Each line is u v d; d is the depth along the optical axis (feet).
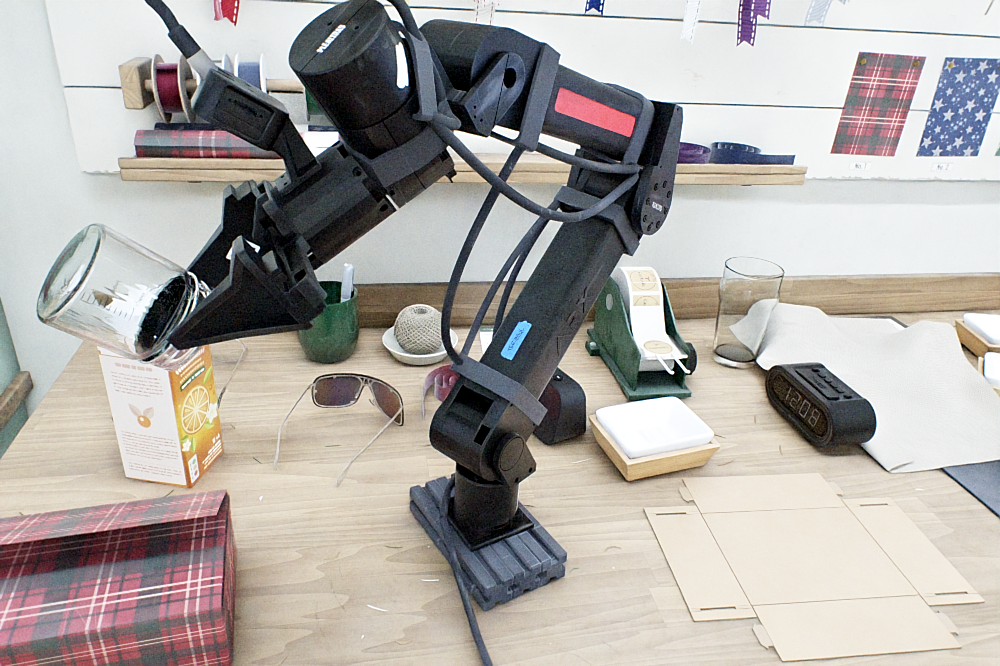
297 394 3.099
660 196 2.195
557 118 1.758
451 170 1.569
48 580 1.837
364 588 2.168
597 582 2.241
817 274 4.099
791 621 2.135
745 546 2.408
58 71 2.976
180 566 1.904
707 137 3.535
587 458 2.808
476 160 1.470
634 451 2.609
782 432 3.046
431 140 1.427
